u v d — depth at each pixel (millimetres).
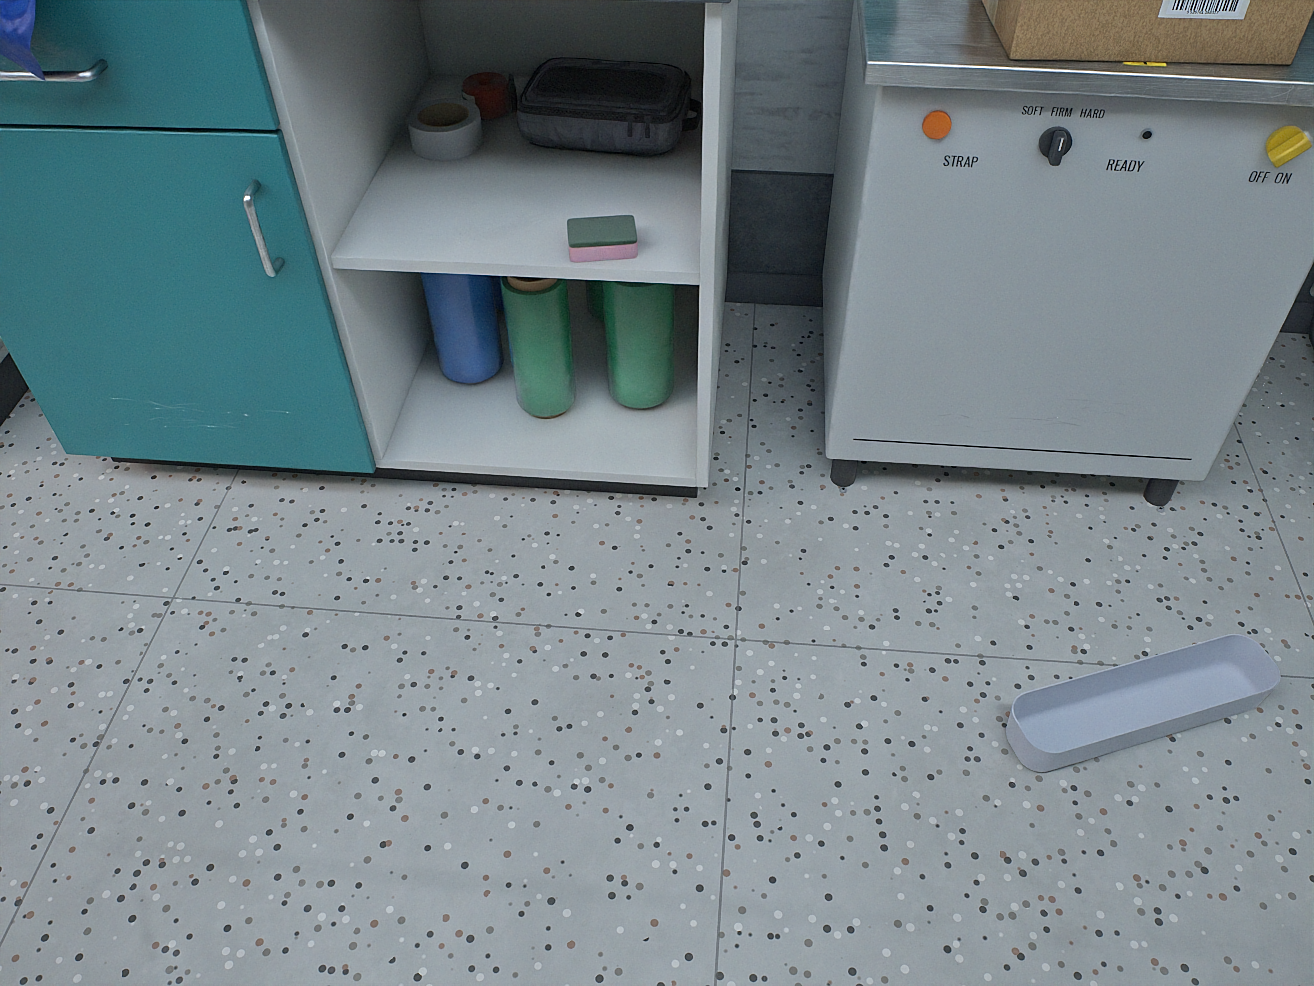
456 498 1840
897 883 1363
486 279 1756
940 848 1395
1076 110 1298
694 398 1863
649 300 1662
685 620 1657
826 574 1717
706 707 1548
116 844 1406
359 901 1353
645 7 1765
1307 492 1832
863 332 1573
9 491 1862
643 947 1311
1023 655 1605
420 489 1856
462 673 1592
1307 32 1310
